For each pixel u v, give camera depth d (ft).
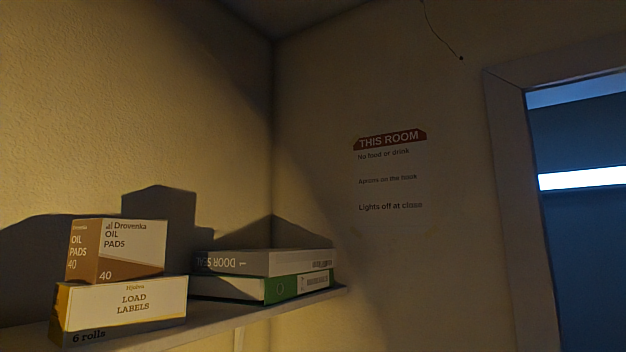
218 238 2.962
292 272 2.366
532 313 2.189
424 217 2.724
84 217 2.091
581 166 5.684
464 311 2.454
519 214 2.322
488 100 2.559
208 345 2.733
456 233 2.574
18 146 1.861
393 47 3.148
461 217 2.574
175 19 2.874
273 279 2.233
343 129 3.297
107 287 1.487
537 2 2.539
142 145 2.475
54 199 1.971
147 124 2.531
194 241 2.748
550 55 2.385
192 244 2.729
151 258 1.709
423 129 2.852
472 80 2.703
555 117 6.007
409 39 3.071
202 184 2.891
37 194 1.905
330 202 3.237
